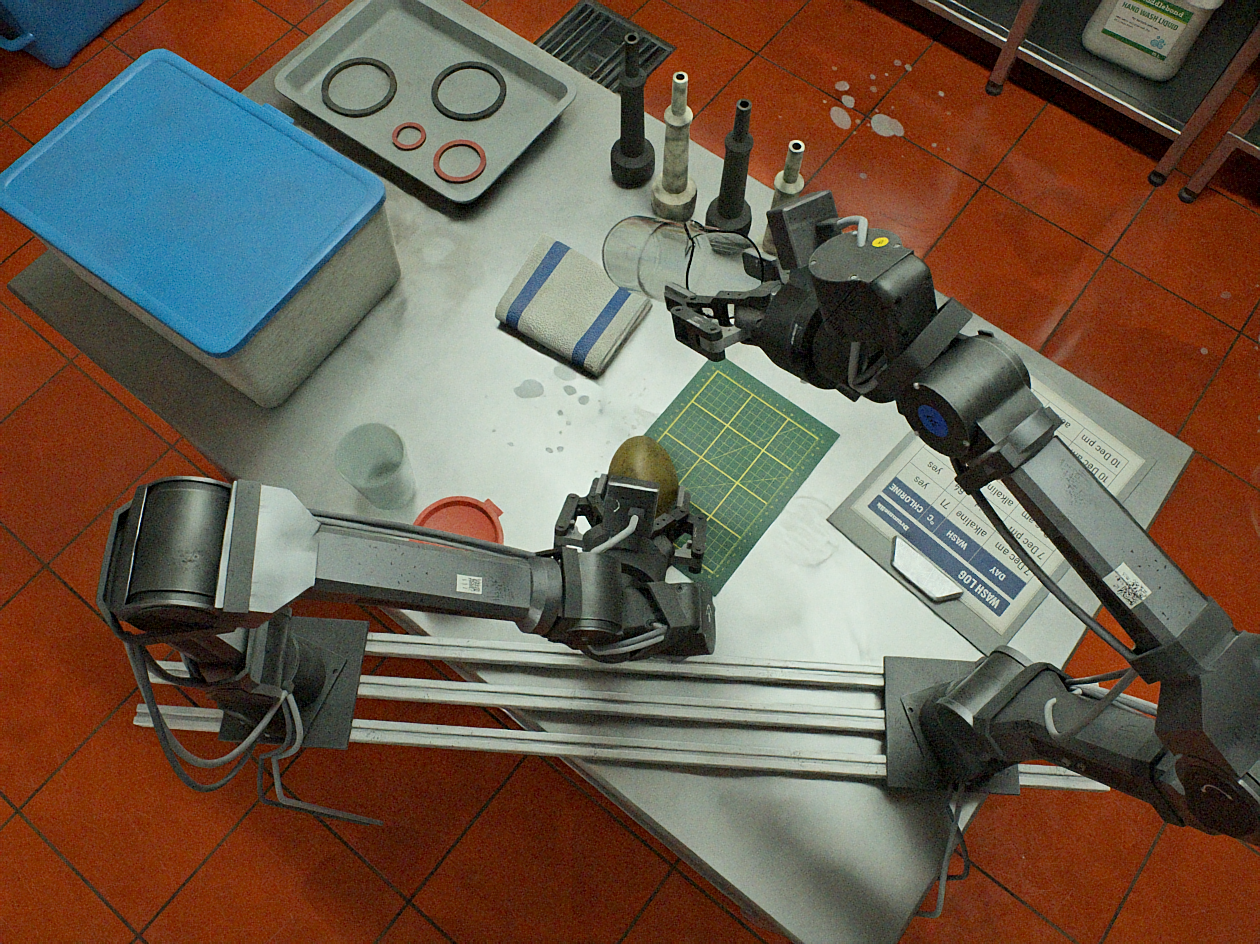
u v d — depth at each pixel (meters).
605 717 0.987
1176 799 0.621
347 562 0.621
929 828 0.947
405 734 0.962
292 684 0.888
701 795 0.958
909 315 0.586
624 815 1.761
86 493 1.998
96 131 1.078
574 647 0.755
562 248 1.171
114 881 1.712
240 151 1.068
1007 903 1.707
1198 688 0.543
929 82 2.445
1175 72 2.203
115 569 0.622
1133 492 1.086
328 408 1.121
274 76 1.316
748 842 0.941
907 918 0.916
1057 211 2.292
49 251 1.204
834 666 0.988
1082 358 2.137
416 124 1.275
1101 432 1.109
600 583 0.708
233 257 1.013
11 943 1.671
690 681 1.002
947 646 1.017
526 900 1.705
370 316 1.169
